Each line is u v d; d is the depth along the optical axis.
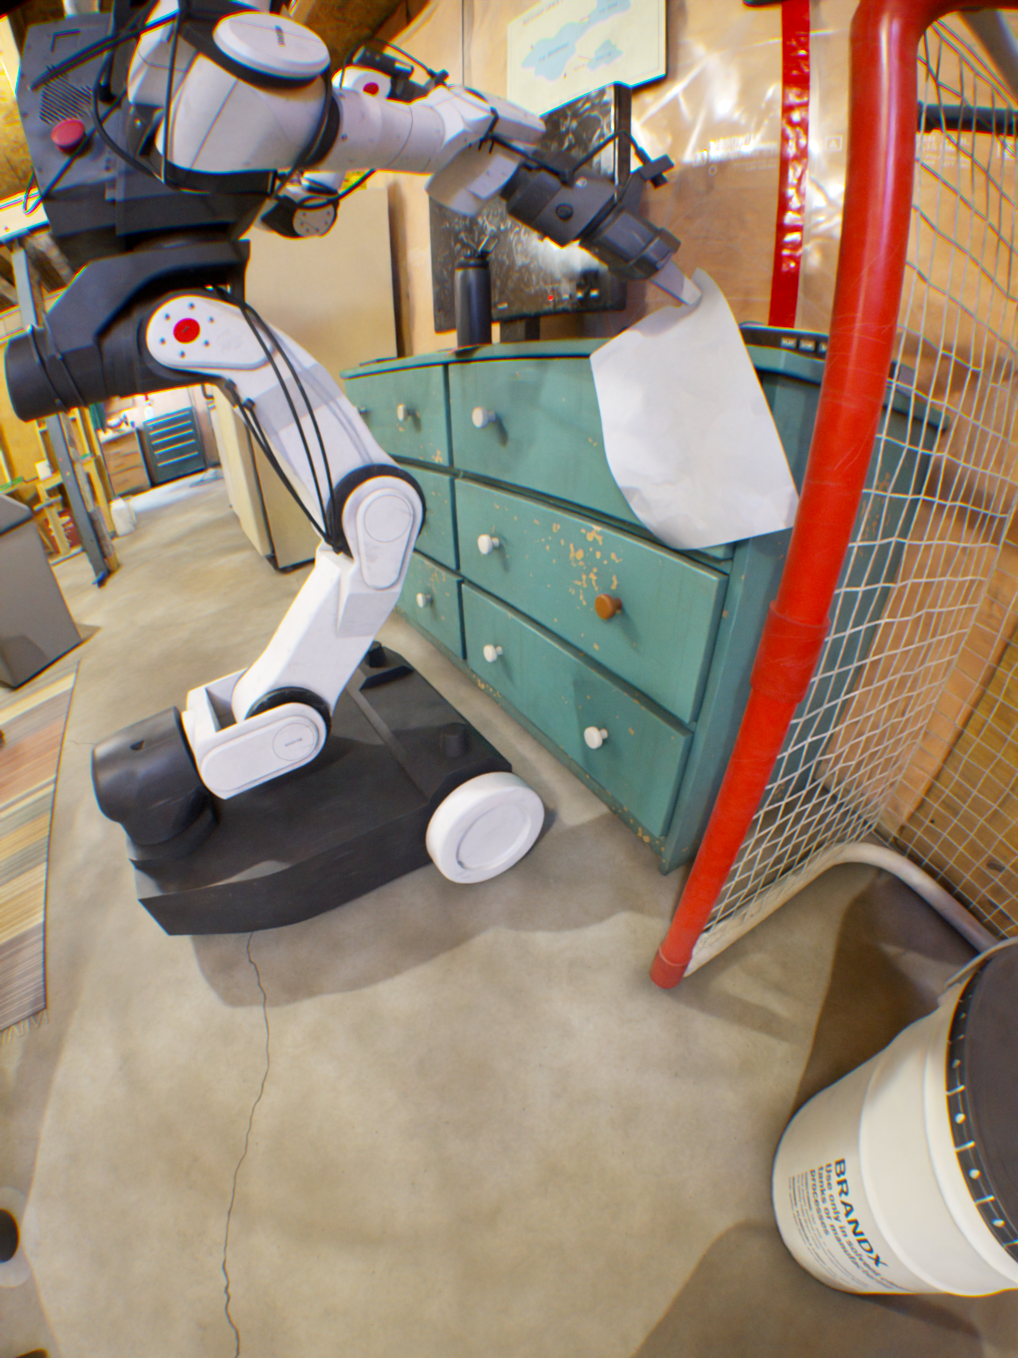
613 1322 0.478
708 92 0.347
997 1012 0.335
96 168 0.144
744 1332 0.453
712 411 0.423
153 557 2.558
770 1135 0.630
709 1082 0.690
